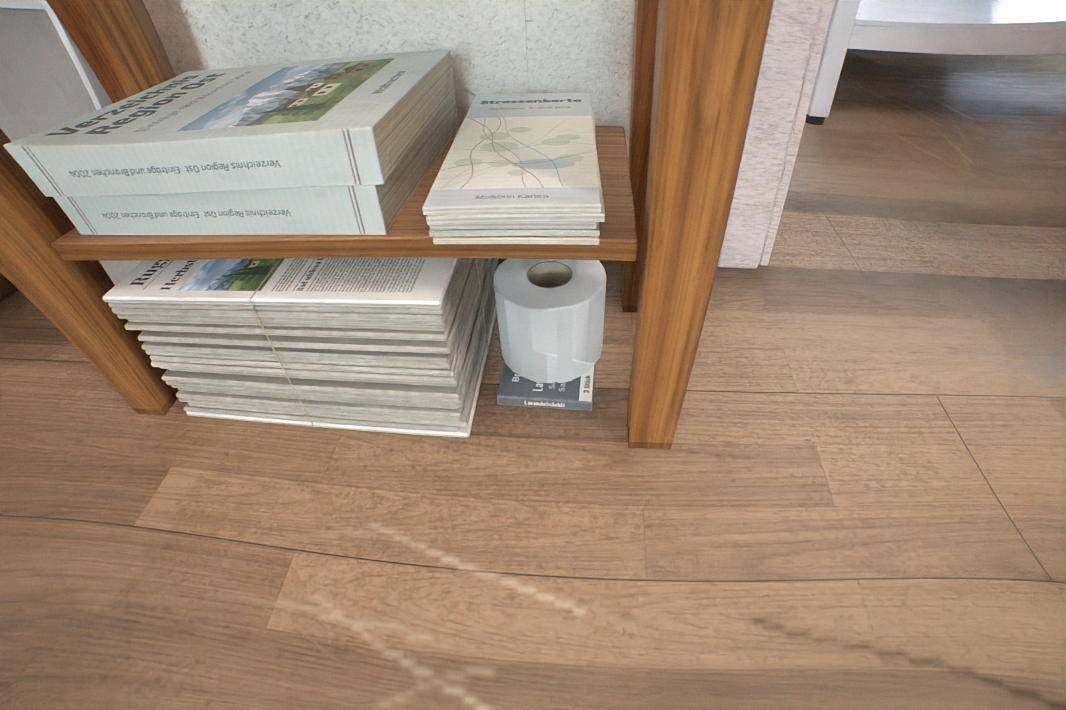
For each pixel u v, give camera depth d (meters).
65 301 0.407
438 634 0.363
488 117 0.453
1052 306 0.631
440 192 0.344
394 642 0.358
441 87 0.445
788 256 0.723
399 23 0.524
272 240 0.367
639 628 0.365
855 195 0.868
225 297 0.400
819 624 0.358
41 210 0.378
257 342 0.432
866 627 0.354
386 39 0.536
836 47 1.014
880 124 1.152
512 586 0.392
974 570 0.380
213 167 0.330
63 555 0.402
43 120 0.554
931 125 1.159
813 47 0.510
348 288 0.403
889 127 1.138
